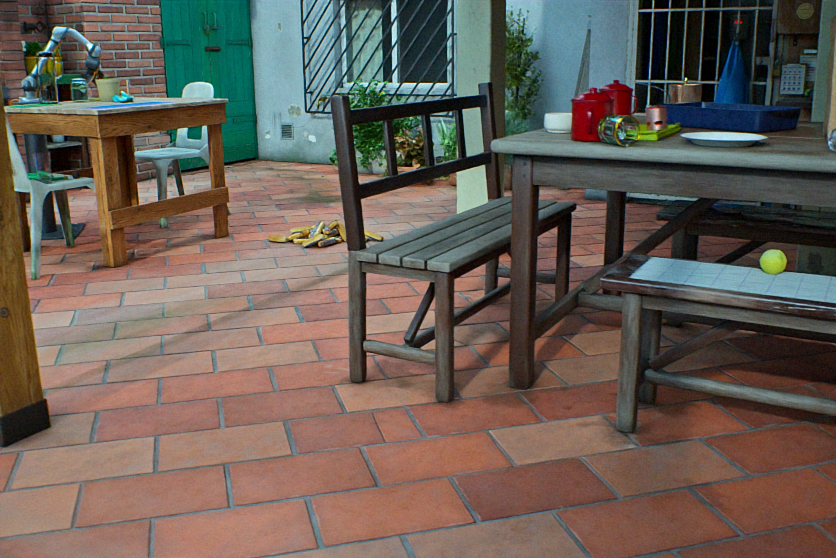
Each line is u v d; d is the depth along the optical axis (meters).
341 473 2.143
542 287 3.798
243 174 7.463
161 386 2.725
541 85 6.815
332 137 7.963
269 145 8.366
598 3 5.648
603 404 2.540
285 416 2.485
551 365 2.861
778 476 2.090
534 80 6.655
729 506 1.957
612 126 2.252
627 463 2.174
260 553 1.800
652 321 2.468
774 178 2.140
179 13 7.304
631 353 2.281
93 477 2.130
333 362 2.914
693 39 6.518
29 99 4.844
